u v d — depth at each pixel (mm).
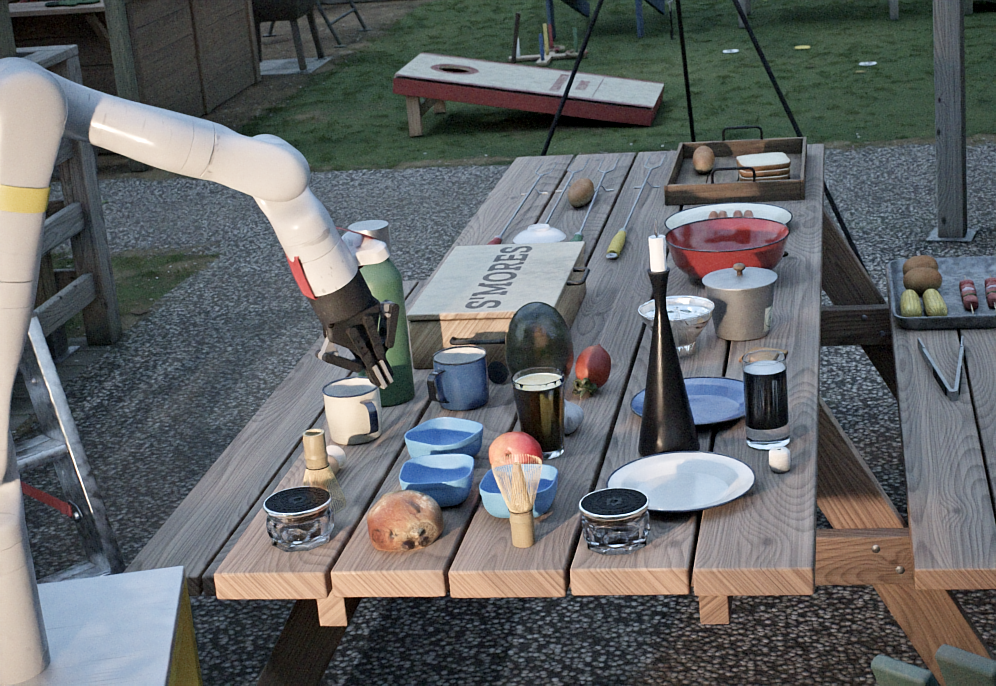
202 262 6587
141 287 6338
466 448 2538
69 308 5465
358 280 2254
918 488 3110
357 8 12962
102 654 2197
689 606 3704
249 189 2136
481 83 8378
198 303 6085
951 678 1620
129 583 2385
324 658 3283
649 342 3014
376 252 2247
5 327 2021
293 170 2140
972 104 8211
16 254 2003
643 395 2726
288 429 3622
